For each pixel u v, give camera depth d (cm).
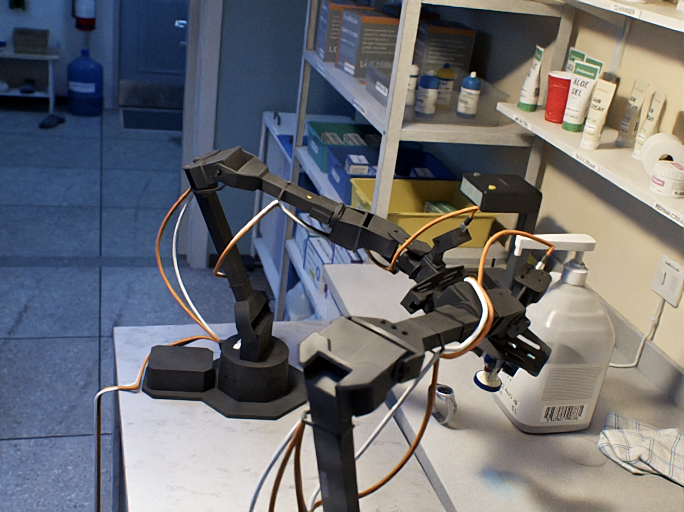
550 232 221.0
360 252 226.5
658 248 178.1
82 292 366.4
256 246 392.7
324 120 373.5
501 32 248.7
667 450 151.5
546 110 189.0
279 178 135.8
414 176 260.3
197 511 119.9
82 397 295.1
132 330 164.1
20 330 330.9
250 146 384.8
